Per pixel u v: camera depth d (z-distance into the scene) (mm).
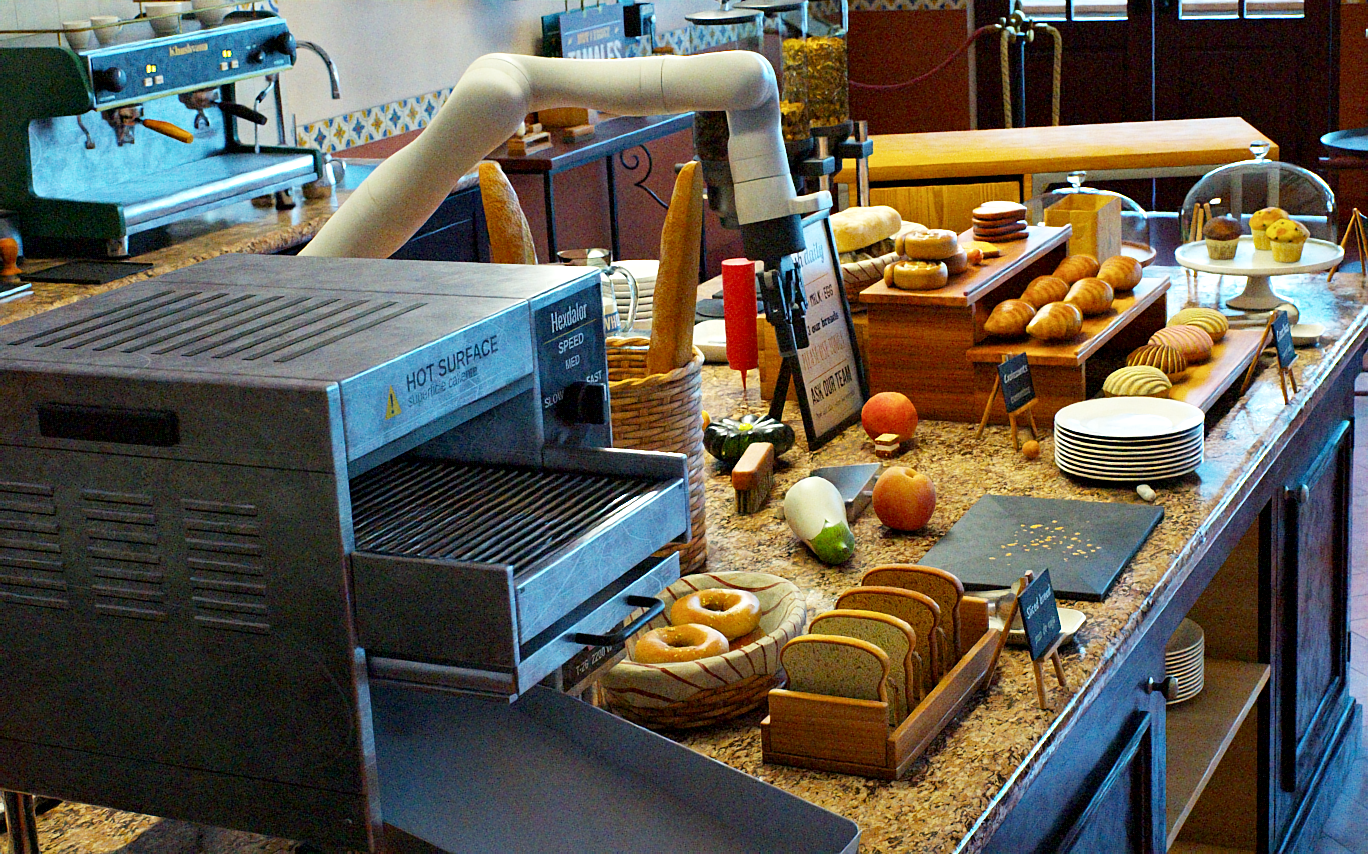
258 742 1791
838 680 2182
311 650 1744
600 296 2056
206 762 1820
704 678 2277
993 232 3662
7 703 1900
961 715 2304
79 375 1774
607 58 7906
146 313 1970
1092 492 3001
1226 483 3009
